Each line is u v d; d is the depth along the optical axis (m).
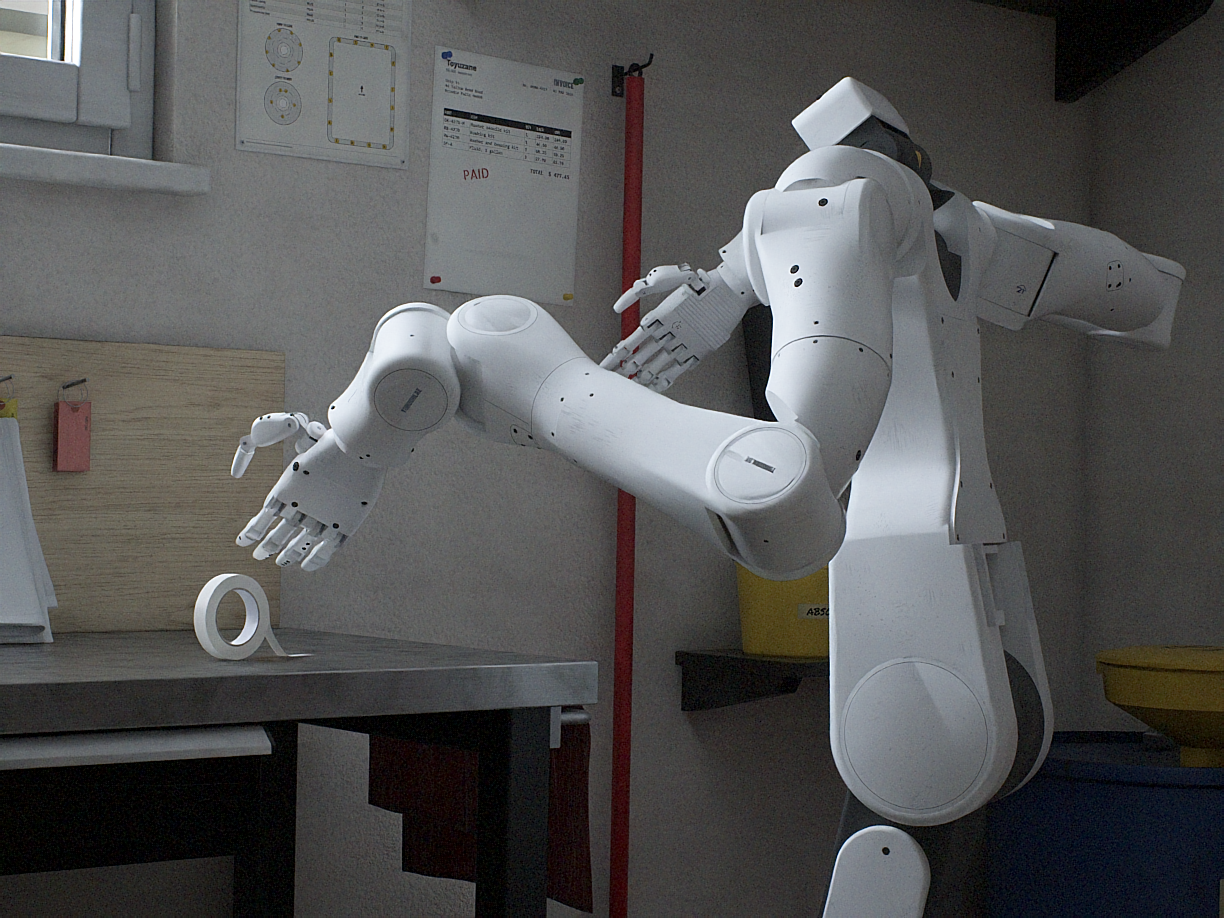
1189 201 3.341
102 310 2.500
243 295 2.604
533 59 2.849
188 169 2.523
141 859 1.938
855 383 1.805
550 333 1.931
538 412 1.899
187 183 2.522
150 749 1.918
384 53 2.714
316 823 2.664
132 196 2.521
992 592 2.179
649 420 1.834
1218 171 3.304
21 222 2.443
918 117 3.256
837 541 1.797
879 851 2.091
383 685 2.059
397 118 2.726
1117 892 2.948
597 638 2.912
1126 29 3.330
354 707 2.041
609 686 2.924
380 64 2.711
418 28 2.746
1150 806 2.936
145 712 1.917
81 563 2.462
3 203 2.431
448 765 2.450
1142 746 3.326
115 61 2.528
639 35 2.950
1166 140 3.374
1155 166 3.388
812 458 1.753
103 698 1.894
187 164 2.561
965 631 2.032
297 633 2.528
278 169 2.631
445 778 2.453
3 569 2.267
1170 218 3.366
